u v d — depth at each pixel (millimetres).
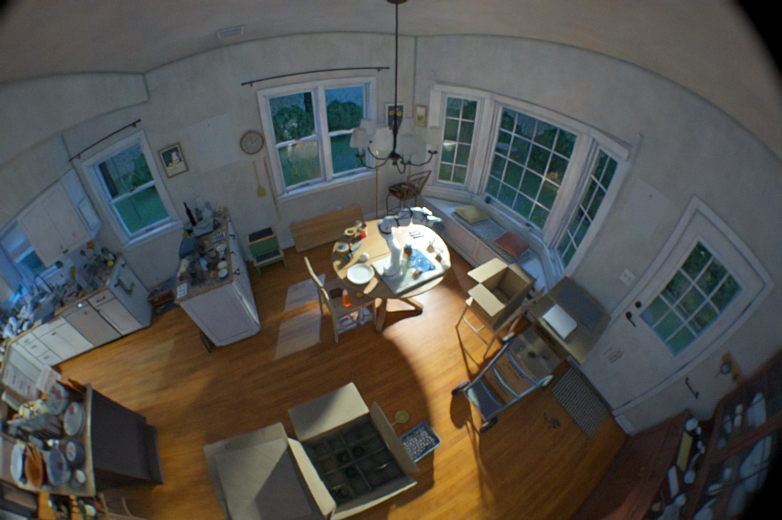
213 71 1705
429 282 2016
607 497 826
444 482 1461
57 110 373
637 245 1228
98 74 631
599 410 1631
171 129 1837
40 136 307
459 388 1899
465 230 3129
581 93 1196
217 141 2201
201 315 1943
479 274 2071
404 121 1661
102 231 1907
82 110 569
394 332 2536
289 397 2025
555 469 1349
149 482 1140
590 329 1492
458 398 1996
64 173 1155
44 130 323
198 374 2101
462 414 1883
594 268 1657
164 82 1494
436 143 1494
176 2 413
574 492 1125
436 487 1436
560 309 1640
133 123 1501
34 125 254
